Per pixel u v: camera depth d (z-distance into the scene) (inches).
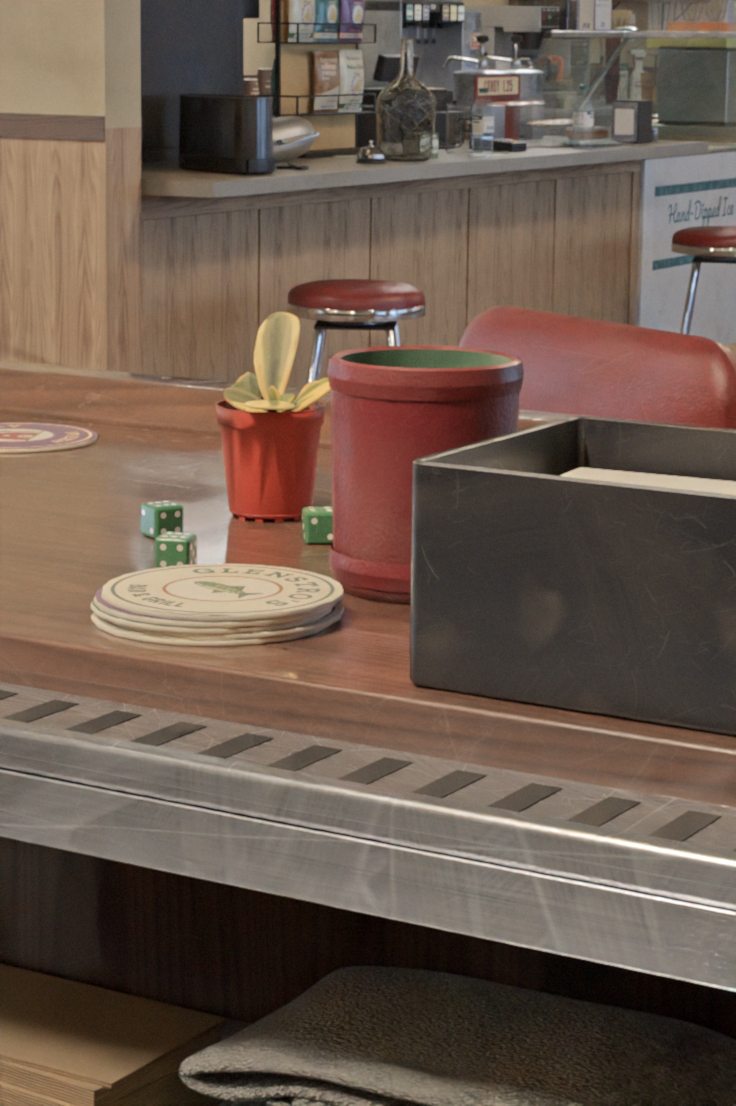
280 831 34.13
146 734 38.35
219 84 284.13
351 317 260.68
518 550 36.79
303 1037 37.90
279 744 37.90
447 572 37.45
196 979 47.84
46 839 36.21
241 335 280.87
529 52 529.55
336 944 46.09
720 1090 36.55
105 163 253.32
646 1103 35.69
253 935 47.00
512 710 36.87
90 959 49.07
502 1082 36.06
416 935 45.18
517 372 43.46
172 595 41.70
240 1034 38.90
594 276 354.05
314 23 301.64
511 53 520.13
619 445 41.70
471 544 37.17
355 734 38.02
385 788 33.59
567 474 40.82
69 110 254.48
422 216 311.77
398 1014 38.68
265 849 34.30
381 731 37.78
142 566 46.31
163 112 275.76
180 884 47.67
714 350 77.21
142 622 40.68
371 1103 36.56
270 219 282.74
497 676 37.31
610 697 36.42
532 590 36.78
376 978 40.34
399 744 37.65
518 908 32.45
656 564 35.72
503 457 39.82
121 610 41.05
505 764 36.79
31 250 259.70
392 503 43.10
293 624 40.89
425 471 37.36
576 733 36.12
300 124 291.64
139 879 48.14
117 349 258.40
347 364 43.24
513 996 39.46
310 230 290.51
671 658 35.84
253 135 265.95
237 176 264.57
